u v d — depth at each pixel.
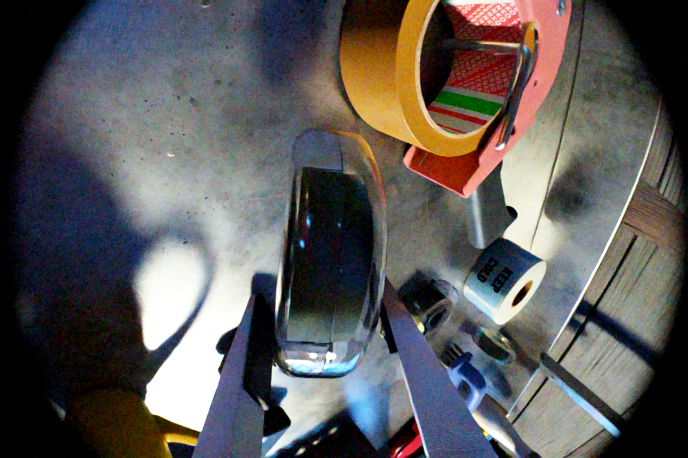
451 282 0.366
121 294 0.158
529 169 0.337
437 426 0.054
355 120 0.185
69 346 0.153
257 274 0.203
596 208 0.341
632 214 0.374
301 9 0.138
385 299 0.083
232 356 0.079
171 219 0.155
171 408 0.221
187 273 0.175
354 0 0.143
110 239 0.142
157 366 0.195
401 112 0.134
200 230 0.167
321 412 0.357
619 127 0.279
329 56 0.157
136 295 0.164
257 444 0.069
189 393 0.224
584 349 0.559
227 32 0.127
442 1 0.167
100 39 0.103
